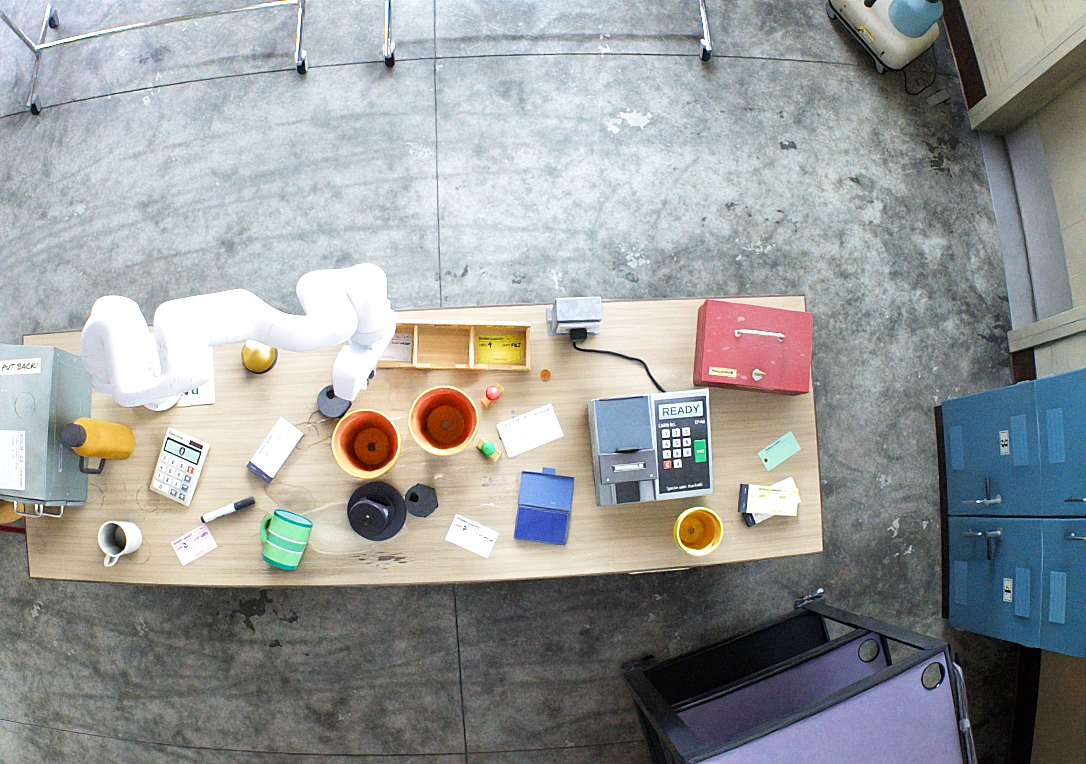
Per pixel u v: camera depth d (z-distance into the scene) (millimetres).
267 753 2615
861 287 2943
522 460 1881
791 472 1911
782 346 1862
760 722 2073
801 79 3040
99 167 2845
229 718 2623
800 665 2098
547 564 1855
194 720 2612
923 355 2925
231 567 1812
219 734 2612
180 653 2642
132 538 1744
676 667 2545
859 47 3080
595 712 2701
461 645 2707
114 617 2641
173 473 1813
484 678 2697
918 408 2898
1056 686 2497
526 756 2668
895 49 2855
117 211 2828
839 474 2850
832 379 2892
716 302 1866
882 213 2987
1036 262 2935
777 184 2975
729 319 1863
